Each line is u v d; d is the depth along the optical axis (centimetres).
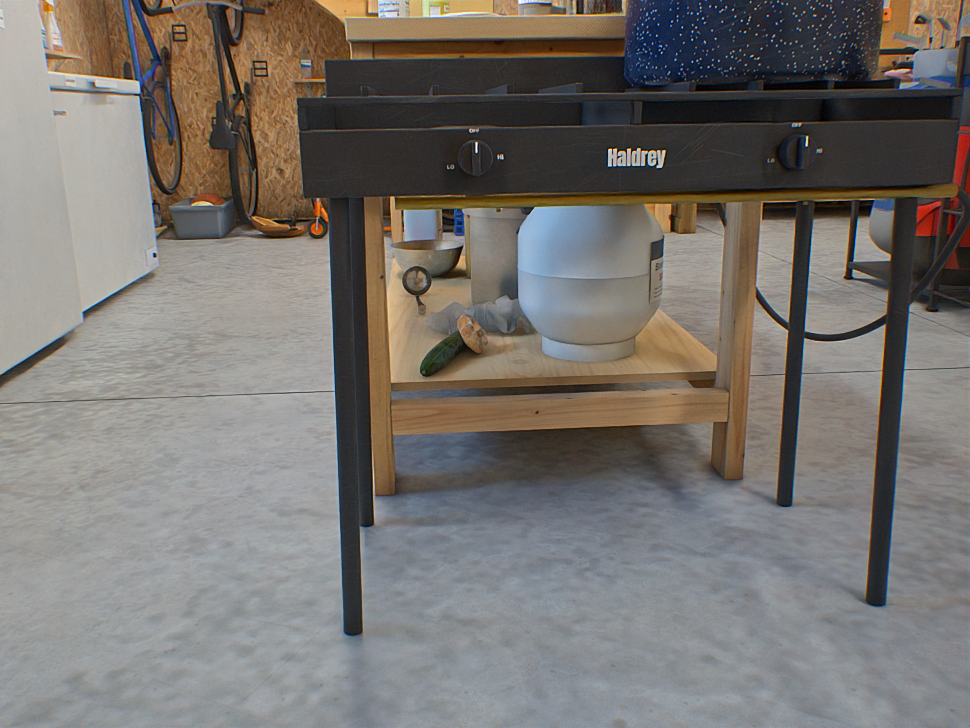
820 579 138.8
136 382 247.1
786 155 109.1
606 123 123.9
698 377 179.3
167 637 126.1
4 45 249.6
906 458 185.6
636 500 167.7
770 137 110.5
